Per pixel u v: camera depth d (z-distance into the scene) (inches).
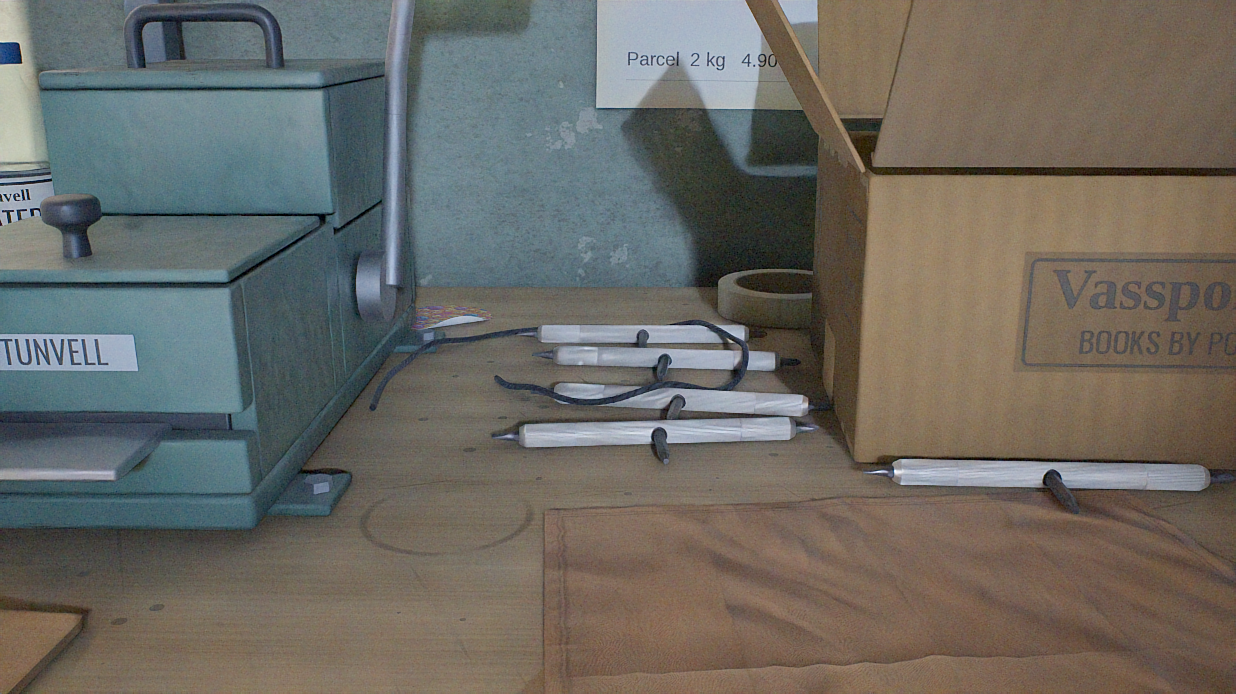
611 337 31.67
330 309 24.07
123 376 18.76
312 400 22.80
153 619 17.17
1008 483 21.72
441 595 17.84
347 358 25.43
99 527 19.60
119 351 18.61
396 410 26.37
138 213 24.39
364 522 20.47
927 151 20.71
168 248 19.92
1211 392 22.14
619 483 22.13
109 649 16.35
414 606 17.51
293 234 21.56
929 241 21.65
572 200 38.64
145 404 18.89
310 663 15.97
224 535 19.98
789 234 38.76
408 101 37.84
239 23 37.27
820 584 18.05
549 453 23.69
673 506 20.95
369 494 21.68
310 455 22.71
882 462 23.02
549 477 22.44
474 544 19.58
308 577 18.45
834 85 30.16
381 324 28.65
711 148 38.00
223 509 19.41
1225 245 21.31
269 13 24.53
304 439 22.30
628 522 20.28
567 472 22.68
